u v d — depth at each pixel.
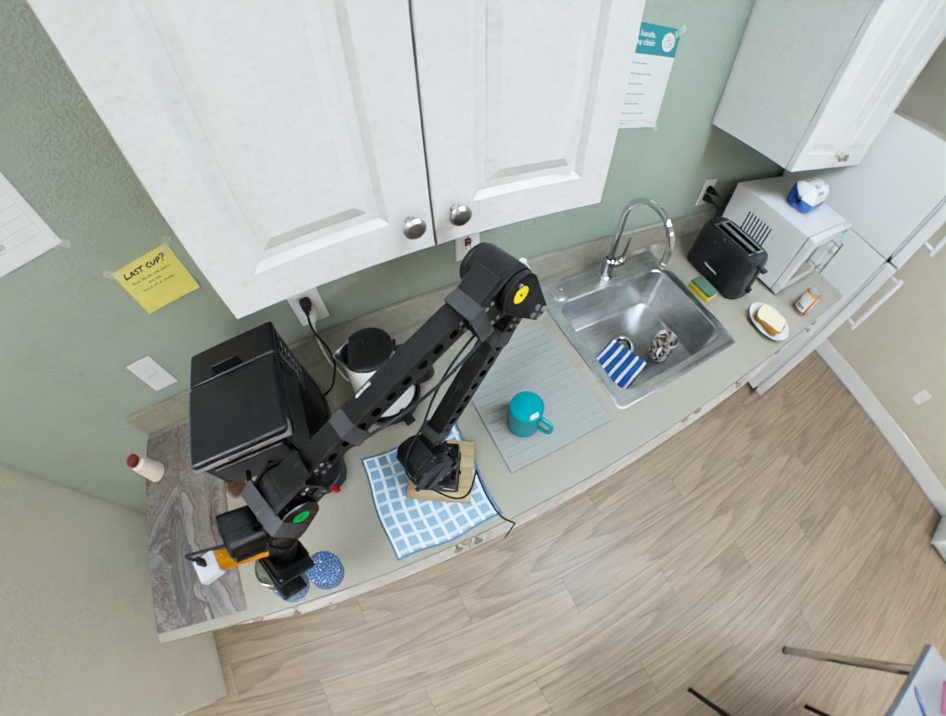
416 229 0.414
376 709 1.093
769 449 1.707
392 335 1.037
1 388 0.474
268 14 0.189
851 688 0.928
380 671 1.191
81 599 0.681
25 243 0.355
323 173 0.330
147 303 0.590
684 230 1.297
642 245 1.252
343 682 1.151
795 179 1.202
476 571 1.451
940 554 1.181
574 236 1.082
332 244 0.405
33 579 0.560
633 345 1.217
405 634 1.289
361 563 0.693
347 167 0.340
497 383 0.938
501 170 0.428
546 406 0.898
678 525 1.523
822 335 1.353
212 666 1.074
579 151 0.454
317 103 0.270
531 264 1.072
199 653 1.052
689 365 0.966
